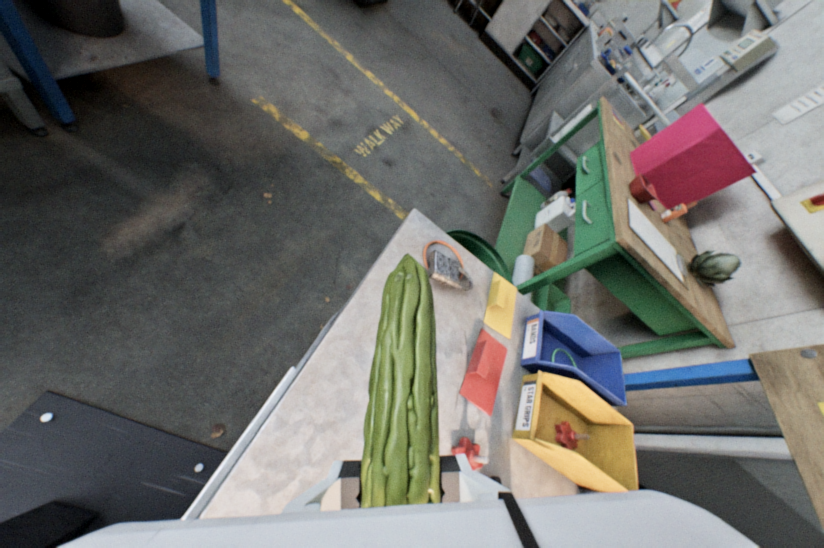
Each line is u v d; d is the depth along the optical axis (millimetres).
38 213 848
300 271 1191
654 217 1105
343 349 346
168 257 971
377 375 135
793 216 913
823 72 1302
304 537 79
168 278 946
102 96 1076
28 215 835
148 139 1098
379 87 2089
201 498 300
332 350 339
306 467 279
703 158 1103
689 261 1101
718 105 1736
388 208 1615
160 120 1152
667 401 1209
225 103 1346
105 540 79
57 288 803
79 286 828
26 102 844
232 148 1267
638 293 997
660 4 3239
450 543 77
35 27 907
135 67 1191
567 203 1836
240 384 927
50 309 779
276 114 1478
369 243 1440
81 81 1061
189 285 968
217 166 1196
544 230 1712
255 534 80
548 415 473
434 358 144
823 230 829
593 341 538
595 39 2844
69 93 1023
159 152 1099
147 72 1209
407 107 2174
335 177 1507
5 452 642
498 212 2220
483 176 2336
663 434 1370
